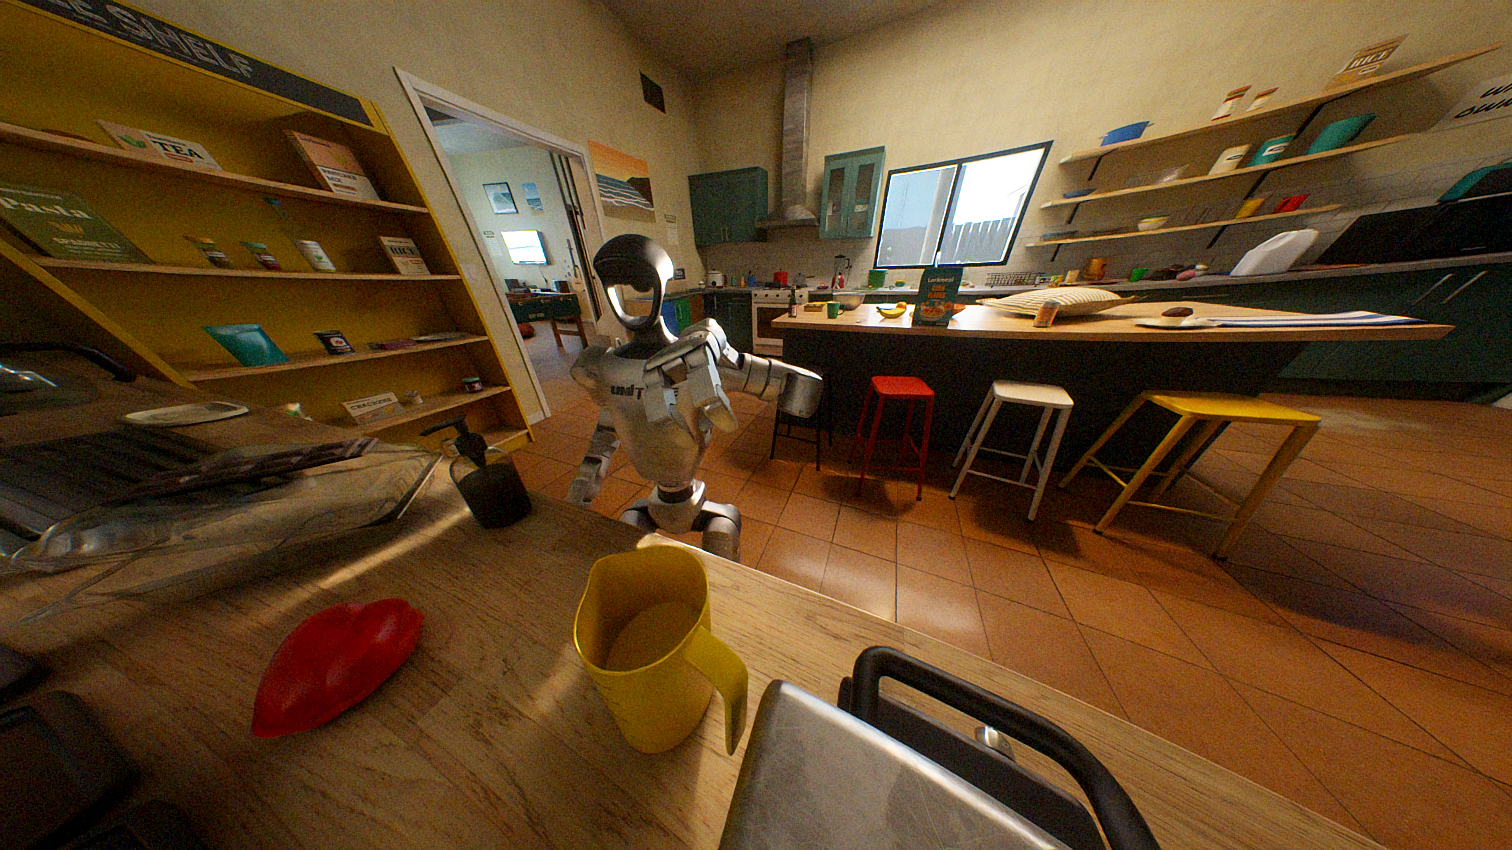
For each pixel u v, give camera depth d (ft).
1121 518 5.627
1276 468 4.451
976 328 5.602
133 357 4.497
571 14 8.946
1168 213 10.201
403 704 1.044
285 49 5.564
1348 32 8.725
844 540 5.219
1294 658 3.969
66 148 4.264
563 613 1.245
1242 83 9.201
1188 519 5.640
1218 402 4.663
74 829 0.926
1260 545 5.237
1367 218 9.191
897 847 0.529
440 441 6.914
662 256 1.764
